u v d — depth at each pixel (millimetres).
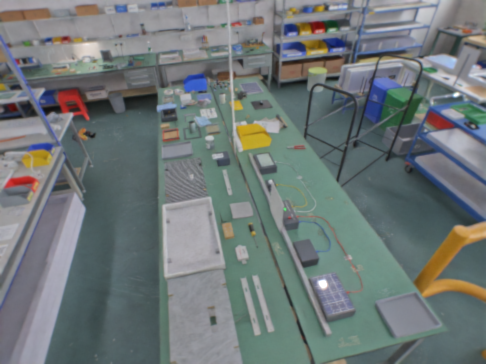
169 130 2952
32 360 1956
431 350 2023
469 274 2450
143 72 4691
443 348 2029
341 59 5588
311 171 2370
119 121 4858
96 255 2767
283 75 5551
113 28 4805
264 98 3479
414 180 3394
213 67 5575
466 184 2937
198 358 1311
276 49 5532
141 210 3210
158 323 2246
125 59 4932
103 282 2541
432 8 5711
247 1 4751
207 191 2238
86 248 2837
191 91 3740
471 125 2691
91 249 2825
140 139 4377
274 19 5235
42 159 2667
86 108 5105
